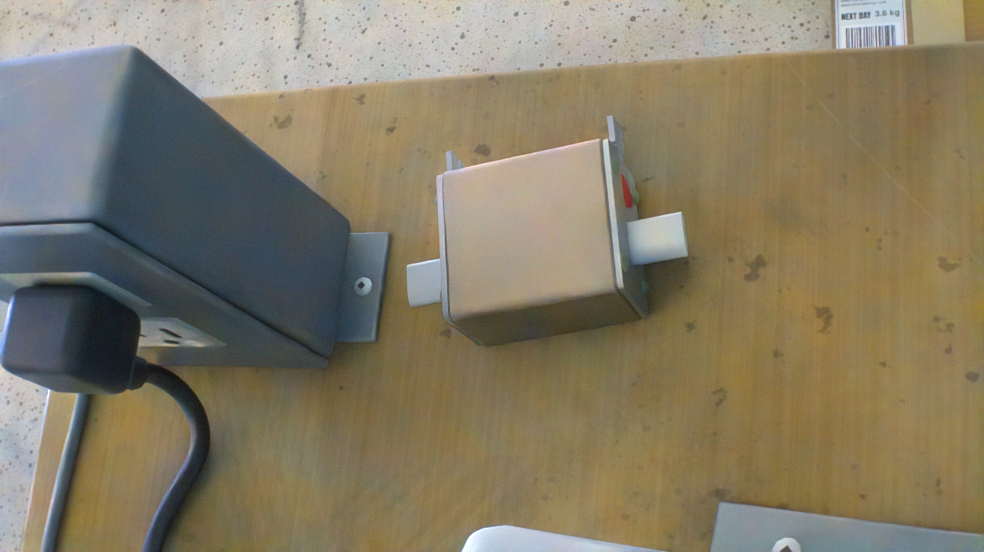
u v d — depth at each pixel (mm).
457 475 354
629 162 367
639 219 360
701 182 357
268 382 387
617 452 340
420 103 401
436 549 349
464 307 338
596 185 336
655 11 1487
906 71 345
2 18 1915
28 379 316
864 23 1139
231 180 328
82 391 322
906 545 301
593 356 351
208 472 384
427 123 397
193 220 311
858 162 342
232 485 379
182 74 1728
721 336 340
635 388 344
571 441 345
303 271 362
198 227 313
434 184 389
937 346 317
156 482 390
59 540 396
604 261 327
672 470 332
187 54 1737
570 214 336
